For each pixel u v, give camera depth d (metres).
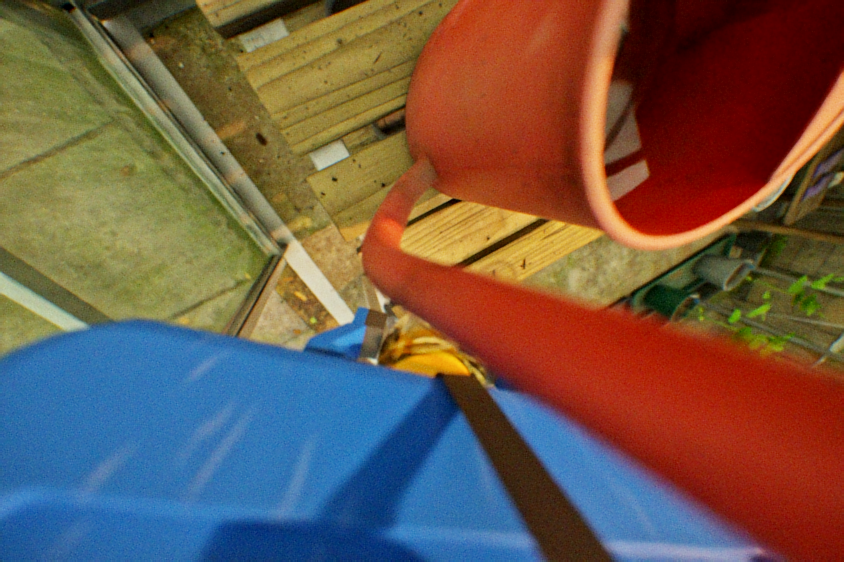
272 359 0.061
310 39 0.121
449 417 0.062
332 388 0.059
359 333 0.099
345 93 0.136
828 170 1.328
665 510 0.056
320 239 0.909
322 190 0.154
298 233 0.875
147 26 0.559
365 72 0.134
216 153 0.702
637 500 0.057
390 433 0.054
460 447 0.055
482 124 0.081
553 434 0.067
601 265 1.530
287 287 0.959
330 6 0.411
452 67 0.092
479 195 0.119
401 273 0.055
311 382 0.059
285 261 0.889
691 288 1.993
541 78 0.057
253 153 0.730
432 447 0.054
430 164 0.134
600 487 0.057
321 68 0.127
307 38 0.121
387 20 0.127
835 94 0.063
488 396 0.069
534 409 0.073
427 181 0.134
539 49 0.056
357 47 0.128
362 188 0.161
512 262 0.234
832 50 0.080
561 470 0.058
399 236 0.098
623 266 1.612
